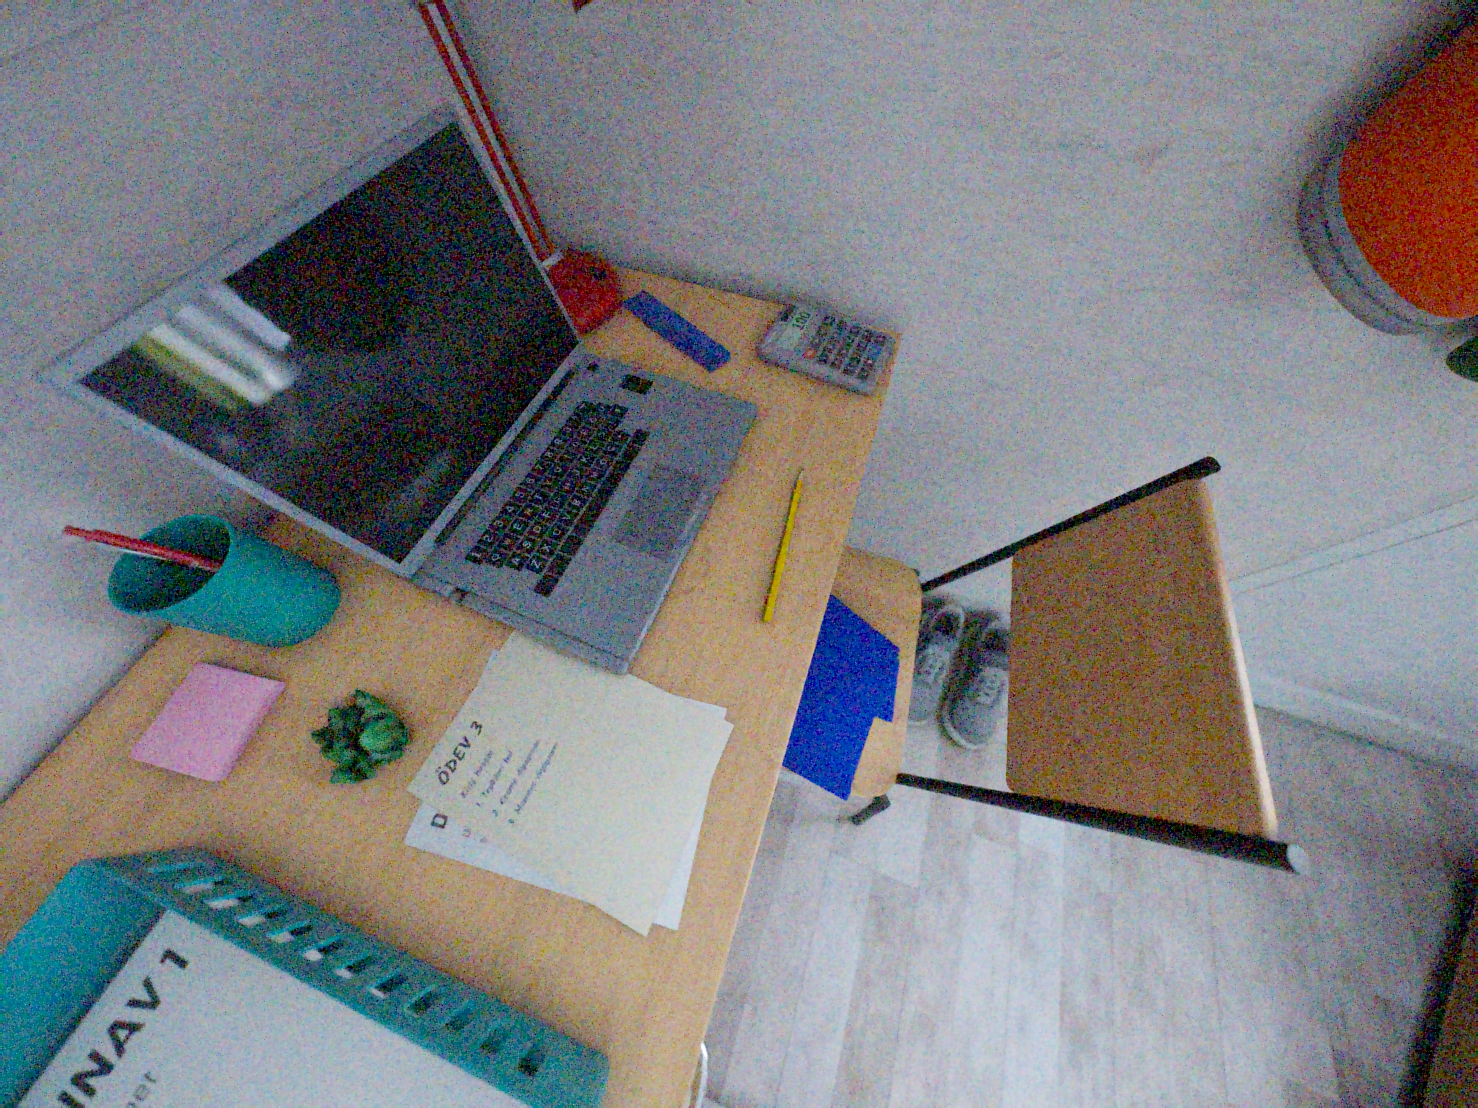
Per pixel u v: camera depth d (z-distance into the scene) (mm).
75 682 353
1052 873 917
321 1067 257
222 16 315
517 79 489
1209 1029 812
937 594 1123
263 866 310
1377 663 807
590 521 416
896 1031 813
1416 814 959
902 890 905
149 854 283
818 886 909
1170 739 324
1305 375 463
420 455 374
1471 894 897
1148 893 901
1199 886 906
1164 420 555
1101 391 552
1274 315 431
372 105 415
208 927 244
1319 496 568
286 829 319
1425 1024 813
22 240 271
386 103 425
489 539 408
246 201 357
